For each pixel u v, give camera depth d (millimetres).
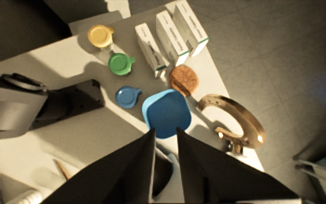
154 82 290
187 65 300
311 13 1413
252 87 1288
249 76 1293
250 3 1352
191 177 53
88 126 271
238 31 1317
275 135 1274
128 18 295
